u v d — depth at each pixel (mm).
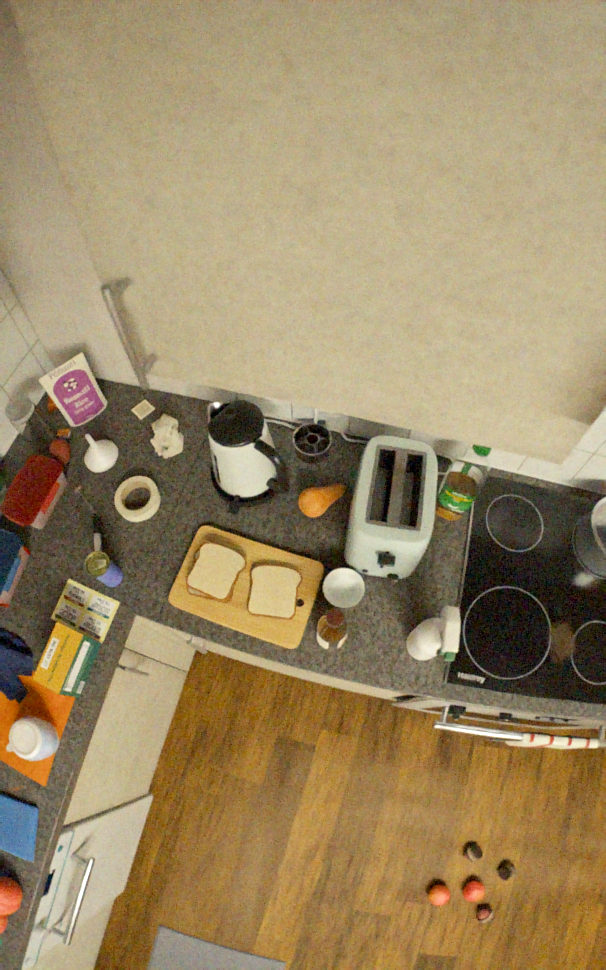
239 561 950
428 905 1149
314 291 427
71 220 790
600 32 169
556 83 208
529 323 386
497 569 975
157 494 1050
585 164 248
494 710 881
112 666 867
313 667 871
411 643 846
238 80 262
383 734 1537
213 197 359
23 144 636
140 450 1145
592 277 323
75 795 799
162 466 1120
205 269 434
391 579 934
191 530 1030
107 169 347
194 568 938
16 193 742
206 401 1231
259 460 962
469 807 1362
